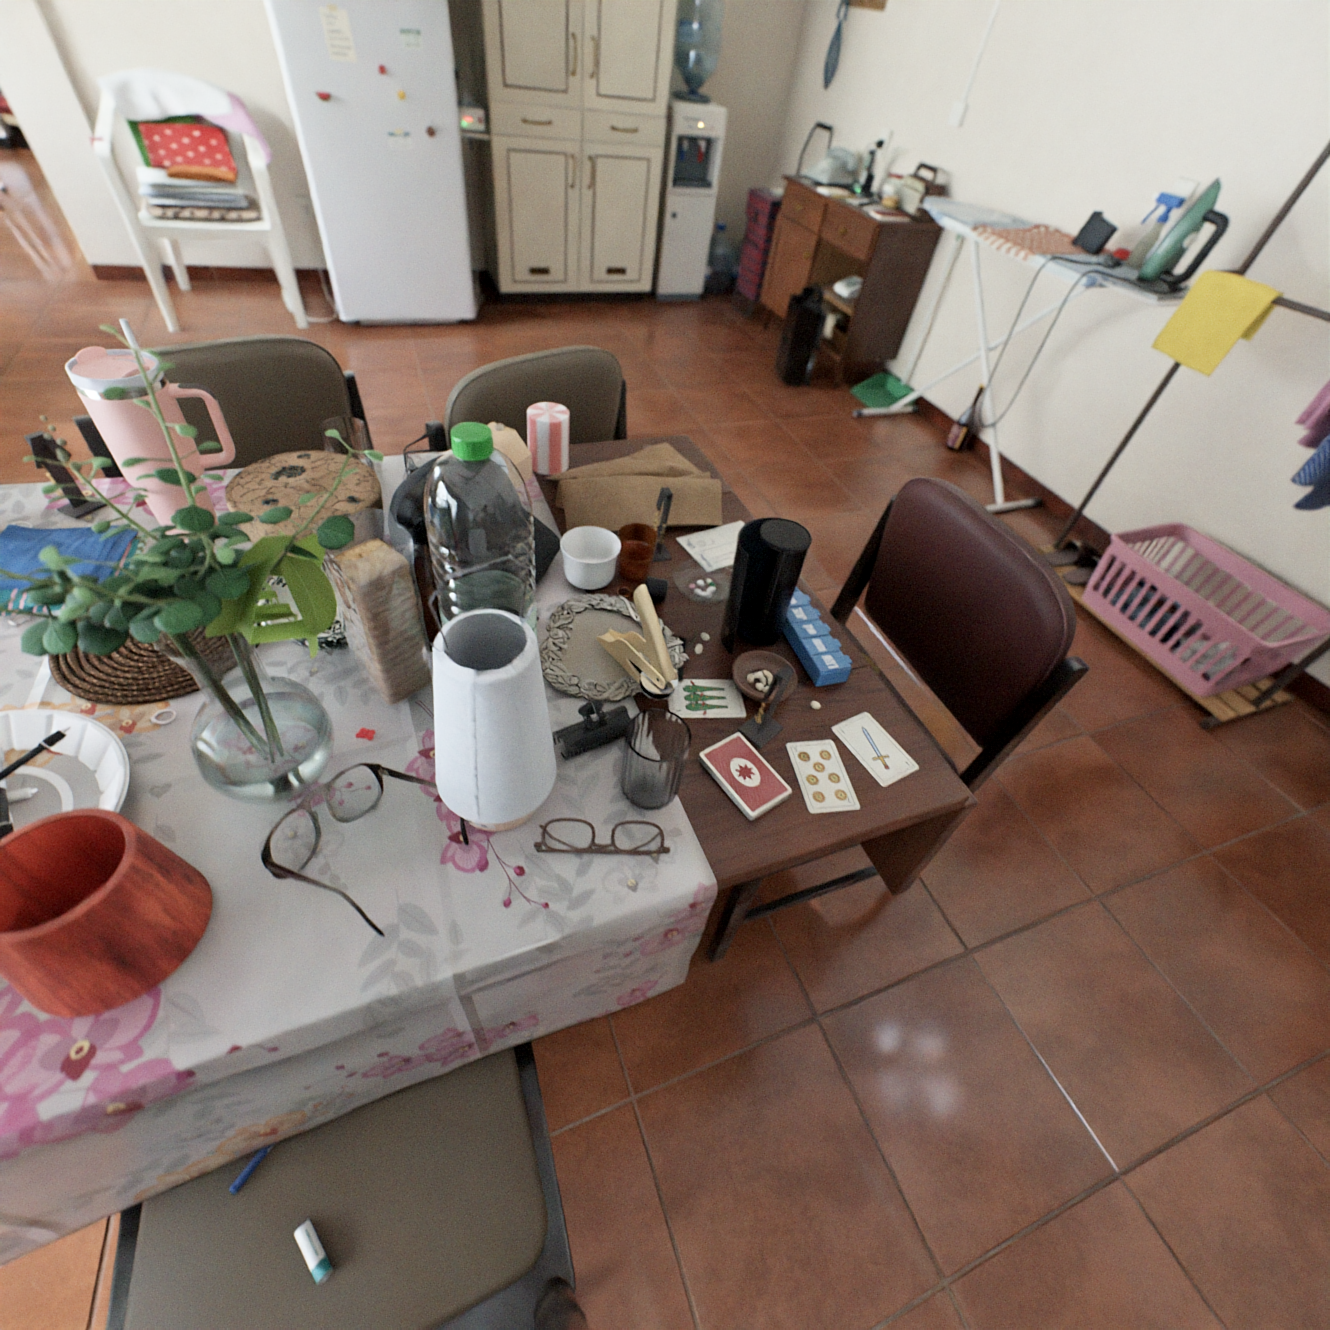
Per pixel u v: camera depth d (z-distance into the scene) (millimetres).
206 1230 659
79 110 2958
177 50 2961
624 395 1510
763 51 3725
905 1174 1126
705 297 4266
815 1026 1271
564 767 734
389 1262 655
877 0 3171
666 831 692
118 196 2721
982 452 3054
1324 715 2073
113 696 726
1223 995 1412
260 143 2995
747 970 1331
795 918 1419
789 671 728
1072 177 2489
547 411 1108
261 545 530
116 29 2872
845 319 3674
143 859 506
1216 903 1564
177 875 544
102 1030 516
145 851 511
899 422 3251
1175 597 2001
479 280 3967
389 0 2593
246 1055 525
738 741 778
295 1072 580
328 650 791
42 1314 926
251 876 611
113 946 493
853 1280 1028
